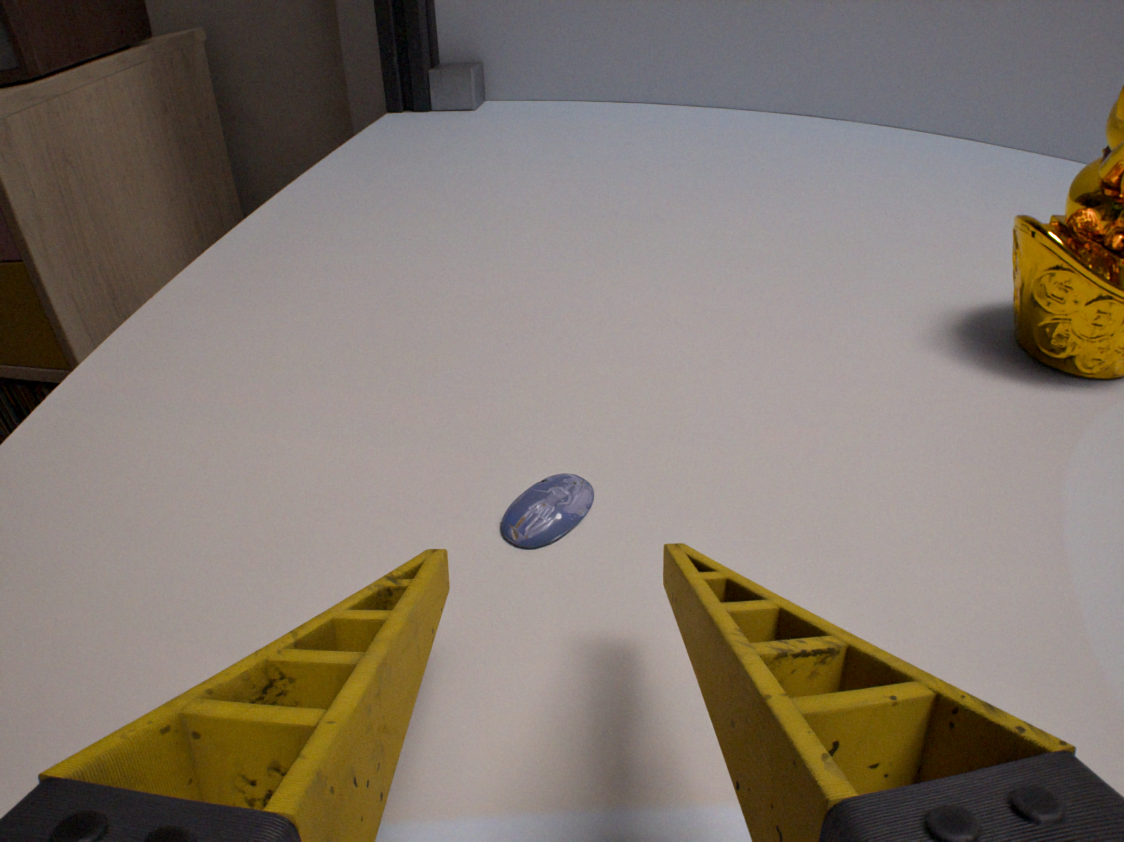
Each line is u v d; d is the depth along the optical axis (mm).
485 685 142
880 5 450
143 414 220
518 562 169
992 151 480
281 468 197
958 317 261
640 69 522
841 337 248
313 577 165
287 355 246
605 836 115
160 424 215
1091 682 129
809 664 77
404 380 231
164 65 657
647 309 266
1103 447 194
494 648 149
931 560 163
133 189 652
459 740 131
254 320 268
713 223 333
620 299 272
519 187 378
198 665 143
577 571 166
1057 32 425
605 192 369
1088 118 460
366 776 66
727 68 509
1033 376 228
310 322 265
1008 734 52
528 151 433
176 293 293
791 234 324
